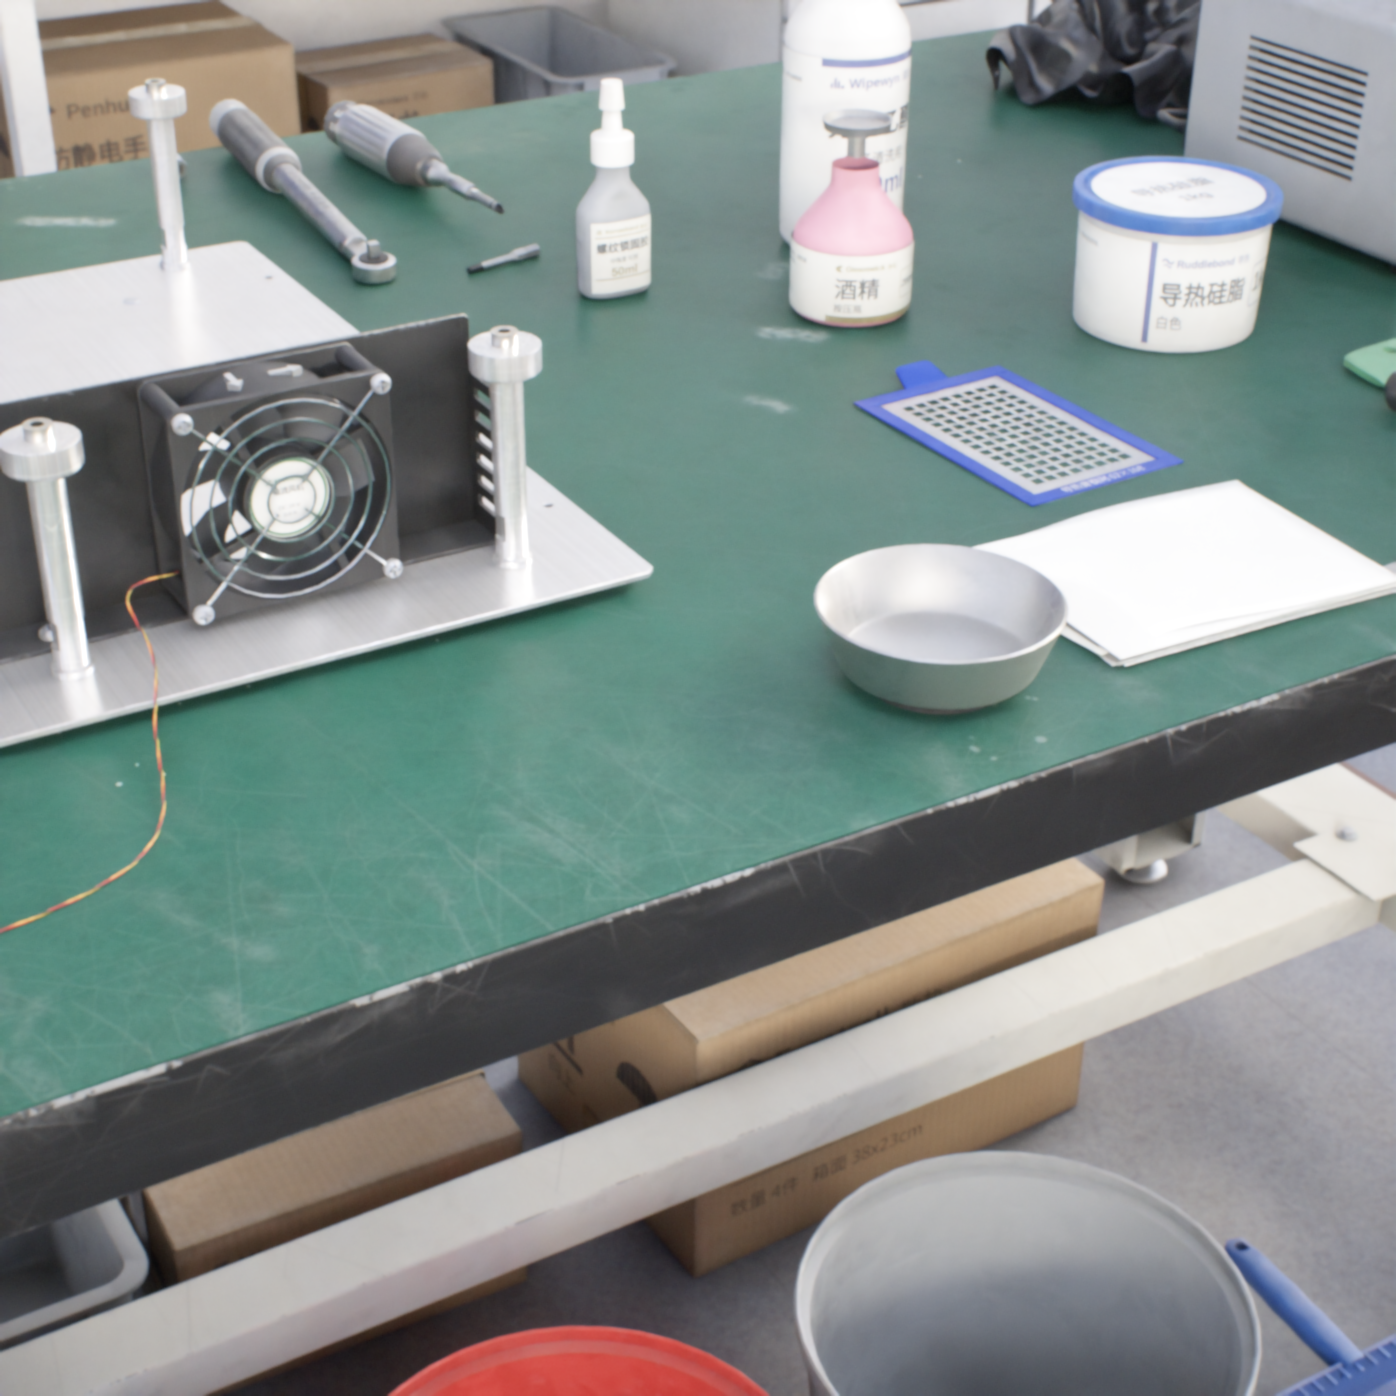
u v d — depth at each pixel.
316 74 3.207
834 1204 1.792
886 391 1.177
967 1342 1.474
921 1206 1.417
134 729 0.883
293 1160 1.631
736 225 1.401
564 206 1.431
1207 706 0.903
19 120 2.691
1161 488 1.078
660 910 0.789
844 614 0.931
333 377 0.911
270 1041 0.726
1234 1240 1.697
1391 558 1.016
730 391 1.176
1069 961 1.757
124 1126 0.712
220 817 0.831
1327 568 0.992
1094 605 0.963
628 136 1.253
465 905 0.784
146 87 1.248
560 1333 1.291
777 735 0.882
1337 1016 2.021
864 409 1.153
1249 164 1.390
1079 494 1.072
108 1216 1.552
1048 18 1.657
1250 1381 1.260
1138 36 1.656
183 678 0.898
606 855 0.811
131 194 1.445
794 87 1.314
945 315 1.271
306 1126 0.750
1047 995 1.720
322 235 1.381
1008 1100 1.857
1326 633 0.956
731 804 0.840
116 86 2.945
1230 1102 1.920
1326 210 1.344
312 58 3.278
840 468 1.095
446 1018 0.760
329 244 1.367
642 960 0.795
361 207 1.426
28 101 2.687
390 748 0.872
